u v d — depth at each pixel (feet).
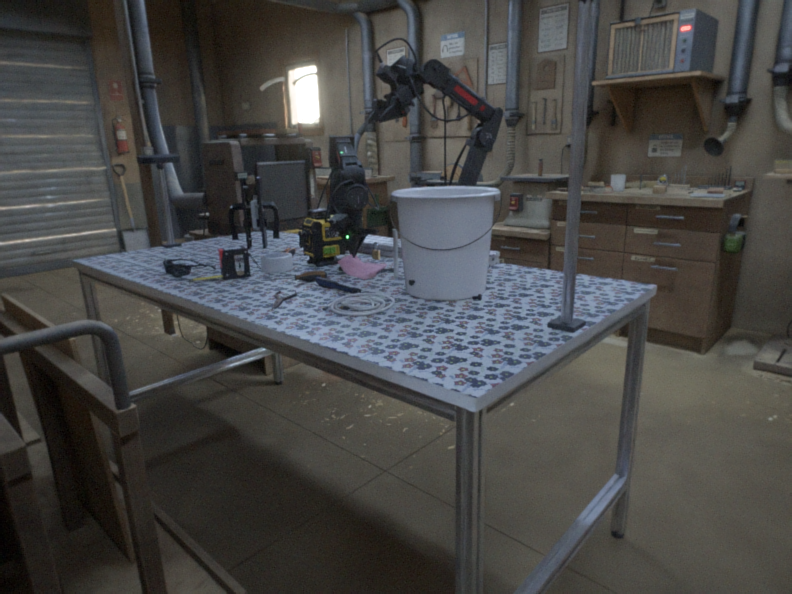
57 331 2.801
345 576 5.037
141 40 10.305
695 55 9.498
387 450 7.086
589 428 7.479
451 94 5.287
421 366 3.173
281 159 10.494
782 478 6.277
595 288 4.706
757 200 10.432
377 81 16.336
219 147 9.070
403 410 8.132
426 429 7.575
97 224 19.408
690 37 9.267
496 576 4.987
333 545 5.431
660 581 4.877
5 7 16.135
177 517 5.913
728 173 10.661
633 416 5.007
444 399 2.913
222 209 9.447
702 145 10.860
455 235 4.278
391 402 8.394
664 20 9.496
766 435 7.179
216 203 9.543
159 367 10.007
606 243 10.553
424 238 4.338
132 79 10.316
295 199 9.784
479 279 4.521
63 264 18.753
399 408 8.197
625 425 5.105
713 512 5.746
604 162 12.257
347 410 8.184
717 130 10.628
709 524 5.572
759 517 5.652
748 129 10.281
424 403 3.074
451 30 14.208
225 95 22.052
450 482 6.381
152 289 5.173
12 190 17.433
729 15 10.095
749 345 10.221
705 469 6.488
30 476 2.851
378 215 16.182
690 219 9.443
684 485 6.204
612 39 10.144
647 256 10.077
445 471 6.597
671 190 10.679
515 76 12.864
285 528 5.694
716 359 9.644
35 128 17.661
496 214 14.505
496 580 4.942
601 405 8.111
